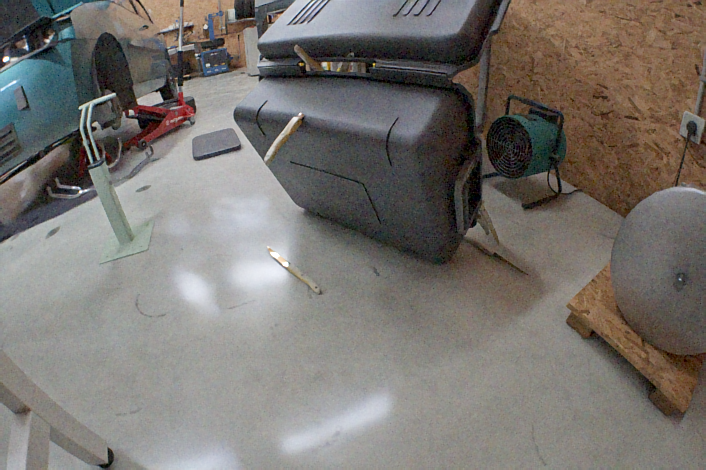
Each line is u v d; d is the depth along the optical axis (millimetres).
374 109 528
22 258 883
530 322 629
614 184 969
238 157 1523
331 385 546
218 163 1478
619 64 779
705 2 349
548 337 588
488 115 1544
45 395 283
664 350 411
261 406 509
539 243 860
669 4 480
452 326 644
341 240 914
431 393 520
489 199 1082
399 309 694
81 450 313
